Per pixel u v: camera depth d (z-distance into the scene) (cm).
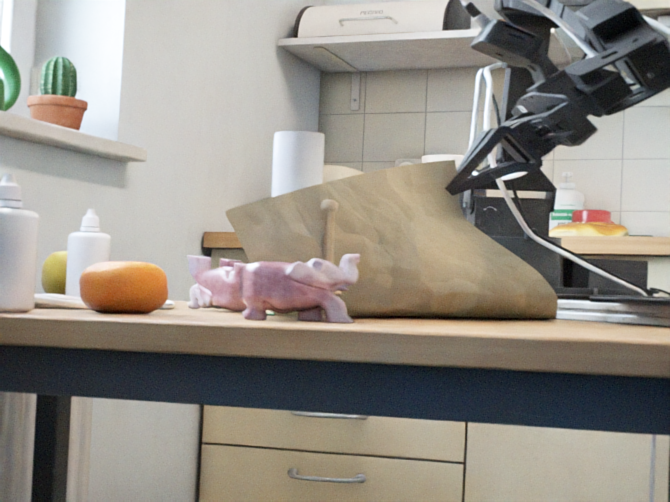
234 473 201.8
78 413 147.0
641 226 239.5
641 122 240.6
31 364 73.2
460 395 64.1
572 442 183.1
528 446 185.4
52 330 68.2
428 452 190.7
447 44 229.7
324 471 196.4
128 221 178.3
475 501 187.7
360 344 61.9
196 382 69.4
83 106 165.0
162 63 187.8
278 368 67.7
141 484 185.3
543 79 86.6
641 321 83.2
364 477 193.7
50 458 123.2
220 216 212.3
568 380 62.2
